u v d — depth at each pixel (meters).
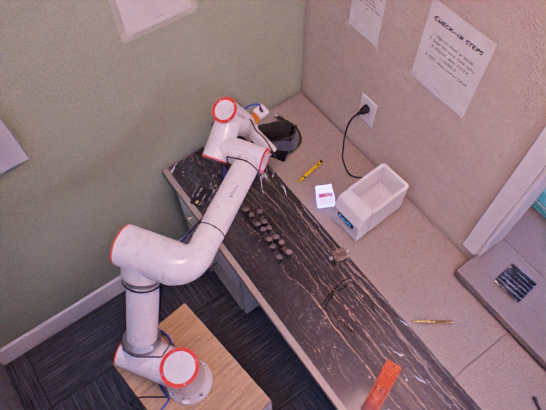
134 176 1.996
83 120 1.635
